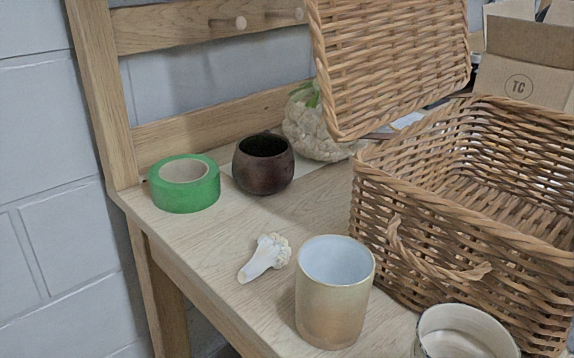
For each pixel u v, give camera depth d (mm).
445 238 430
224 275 554
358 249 460
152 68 750
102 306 888
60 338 849
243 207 687
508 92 962
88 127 716
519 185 691
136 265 857
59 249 770
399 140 557
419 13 582
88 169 746
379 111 544
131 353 1002
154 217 661
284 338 470
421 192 430
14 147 651
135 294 936
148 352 1040
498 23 898
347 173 785
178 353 965
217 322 645
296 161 821
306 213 675
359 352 456
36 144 671
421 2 585
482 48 1512
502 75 961
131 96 748
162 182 661
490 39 940
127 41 655
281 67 956
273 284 541
